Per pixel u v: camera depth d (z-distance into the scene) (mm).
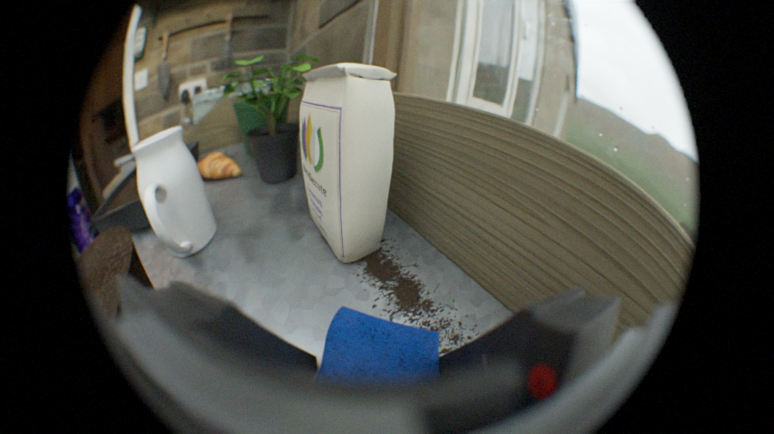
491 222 136
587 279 71
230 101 382
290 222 206
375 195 140
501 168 119
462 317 127
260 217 206
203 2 277
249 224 192
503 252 130
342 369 72
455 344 107
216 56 503
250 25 519
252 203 227
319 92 115
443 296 145
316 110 117
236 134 439
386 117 117
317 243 185
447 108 143
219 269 132
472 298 143
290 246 176
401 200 225
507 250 127
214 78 556
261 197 241
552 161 87
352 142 110
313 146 131
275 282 138
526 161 103
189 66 434
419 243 200
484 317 126
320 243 186
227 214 199
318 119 116
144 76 257
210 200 217
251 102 202
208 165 249
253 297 121
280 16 575
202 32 381
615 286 51
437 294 147
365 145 116
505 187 120
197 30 354
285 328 107
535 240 106
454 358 65
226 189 247
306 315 120
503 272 132
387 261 174
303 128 145
